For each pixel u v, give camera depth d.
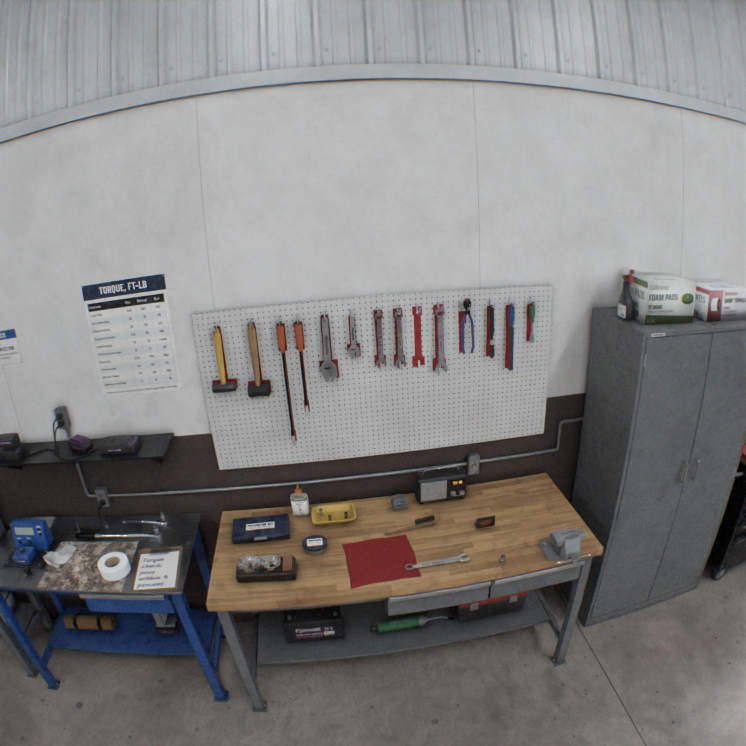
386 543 2.321
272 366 2.390
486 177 2.233
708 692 2.018
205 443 2.495
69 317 2.181
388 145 2.132
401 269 2.333
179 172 2.045
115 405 2.362
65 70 1.773
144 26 1.770
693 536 2.590
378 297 2.347
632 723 1.984
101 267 2.130
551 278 2.441
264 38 1.874
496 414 2.636
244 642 2.778
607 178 2.297
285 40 1.904
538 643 2.648
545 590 3.061
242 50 1.893
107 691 2.298
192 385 2.385
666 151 2.277
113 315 2.214
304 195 2.162
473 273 2.383
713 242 2.490
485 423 2.645
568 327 2.543
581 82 2.093
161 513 2.475
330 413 2.510
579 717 2.103
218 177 2.080
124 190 2.030
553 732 2.047
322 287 2.314
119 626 2.574
